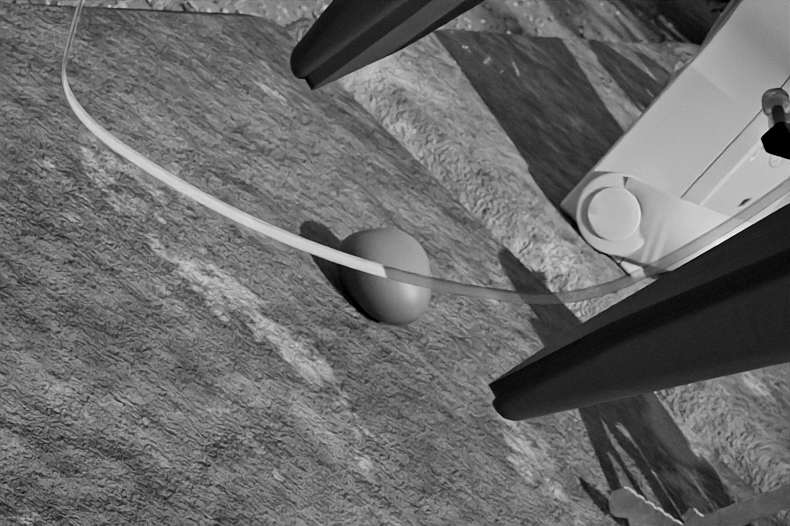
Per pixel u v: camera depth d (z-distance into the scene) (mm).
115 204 380
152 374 337
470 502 382
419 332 431
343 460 360
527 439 425
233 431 341
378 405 388
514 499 396
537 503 402
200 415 337
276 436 350
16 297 327
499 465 404
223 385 352
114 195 383
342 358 394
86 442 307
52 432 303
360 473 360
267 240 415
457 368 429
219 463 329
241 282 390
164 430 326
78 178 378
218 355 359
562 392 147
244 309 382
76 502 292
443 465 386
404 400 398
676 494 458
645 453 465
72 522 288
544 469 418
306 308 401
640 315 141
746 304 135
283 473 341
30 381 310
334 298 415
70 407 312
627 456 456
